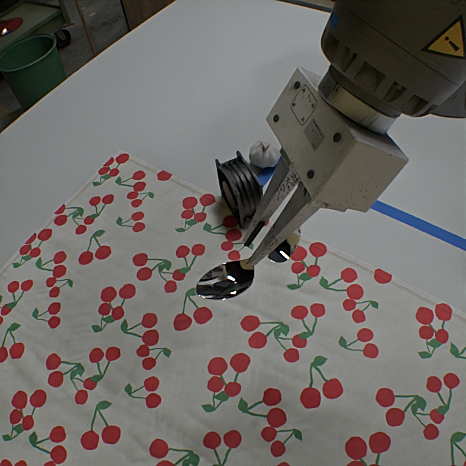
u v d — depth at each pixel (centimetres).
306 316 57.2
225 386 52.8
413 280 58.5
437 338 53.2
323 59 90.1
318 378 52.2
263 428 49.4
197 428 50.1
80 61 254.5
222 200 69.9
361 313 56.5
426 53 23.7
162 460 48.1
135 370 55.0
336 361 53.2
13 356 57.4
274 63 90.7
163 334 57.6
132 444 49.5
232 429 49.6
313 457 46.8
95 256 66.0
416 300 56.7
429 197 66.4
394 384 50.6
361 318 56.1
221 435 49.3
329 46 28.1
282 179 36.8
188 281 61.9
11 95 243.0
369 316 56.2
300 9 104.2
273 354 54.6
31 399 53.6
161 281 62.4
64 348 57.6
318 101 30.8
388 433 47.3
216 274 40.7
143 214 69.9
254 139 77.4
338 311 57.1
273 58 91.8
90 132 83.5
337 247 62.9
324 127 29.8
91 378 54.8
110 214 70.6
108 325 59.1
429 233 62.6
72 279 64.0
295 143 32.5
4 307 62.2
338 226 65.0
